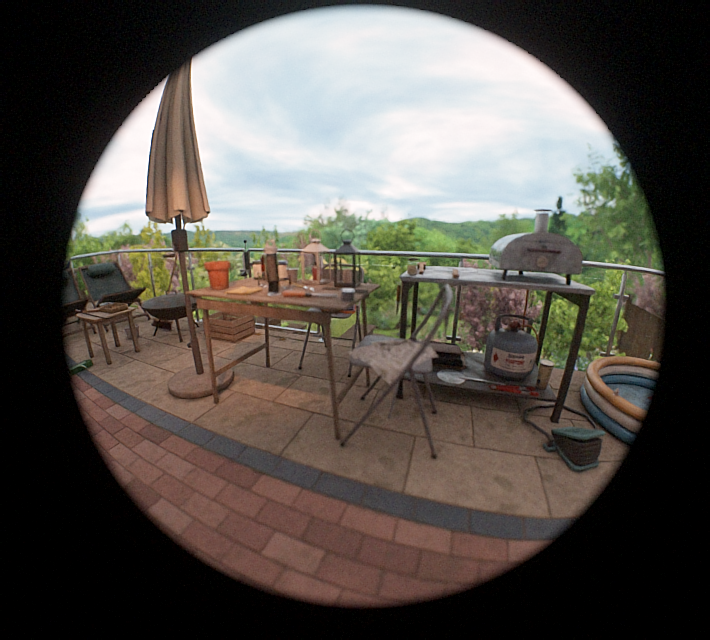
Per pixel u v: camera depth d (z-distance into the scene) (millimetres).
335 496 1003
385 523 891
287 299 1229
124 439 1181
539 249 1203
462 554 760
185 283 1608
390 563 746
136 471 1000
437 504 965
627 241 7688
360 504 974
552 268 1247
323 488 1038
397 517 917
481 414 1516
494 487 1025
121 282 3163
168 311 2370
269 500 968
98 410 1359
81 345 2251
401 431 1388
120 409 1414
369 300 11256
